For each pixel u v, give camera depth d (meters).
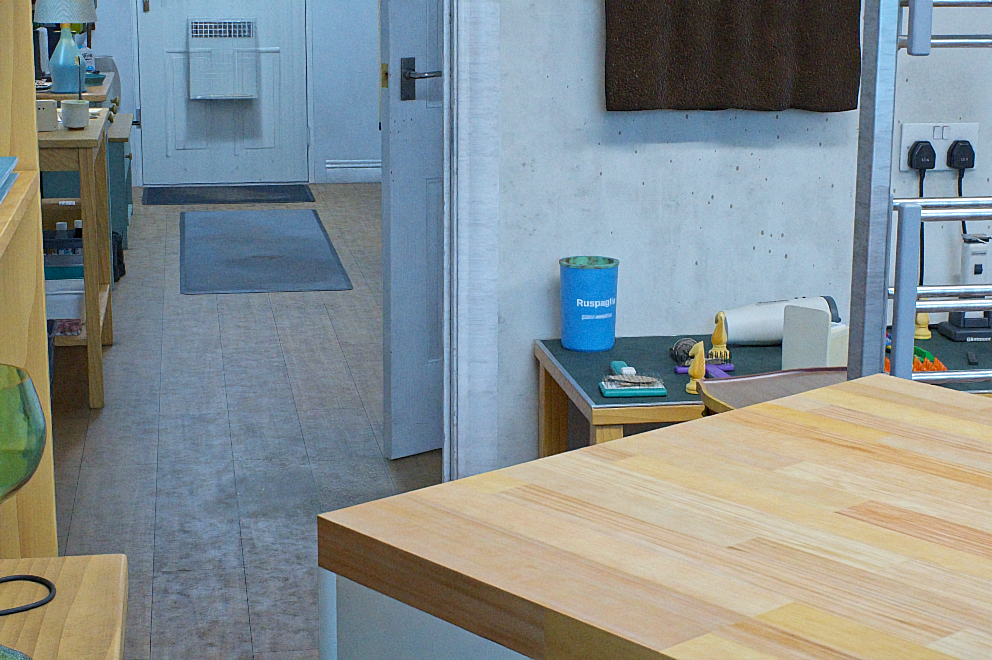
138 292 6.800
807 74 3.150
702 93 3.128
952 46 1.910
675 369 2.998
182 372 5.596
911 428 1.527
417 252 4.614
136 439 4.869
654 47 3.078
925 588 1.158
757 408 1.588
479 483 1.371
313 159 9.638
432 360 4.712
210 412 5.142
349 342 6.008
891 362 1.941
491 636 1.168
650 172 3.234
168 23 9.372
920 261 3.325
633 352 3.145
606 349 3.152
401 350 4.633
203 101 9.483
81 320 5.299
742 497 1.341
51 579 1.366
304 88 9.557
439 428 4.763
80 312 5.288
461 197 3.176
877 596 1.144
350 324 6.278
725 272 3.297
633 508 1.314
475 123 3.148
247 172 9.601
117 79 7.932
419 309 4.650
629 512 1.305
